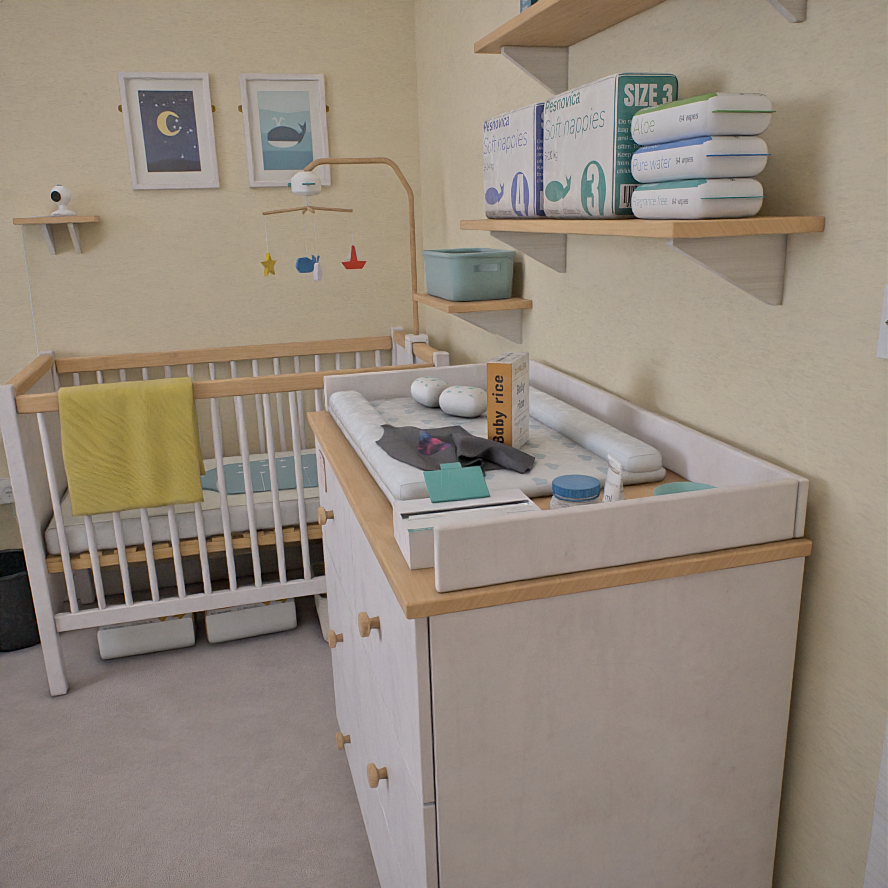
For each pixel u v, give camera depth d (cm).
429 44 268.0
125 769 207.8
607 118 120.2
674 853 119.5
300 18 272.5
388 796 134.5
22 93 256.9
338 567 171.0
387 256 301.0
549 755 108.5
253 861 176.9
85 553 236.3
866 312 99.4
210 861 177.2
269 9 269.4
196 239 281.8
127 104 264.1
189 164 274.4
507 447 140.1
